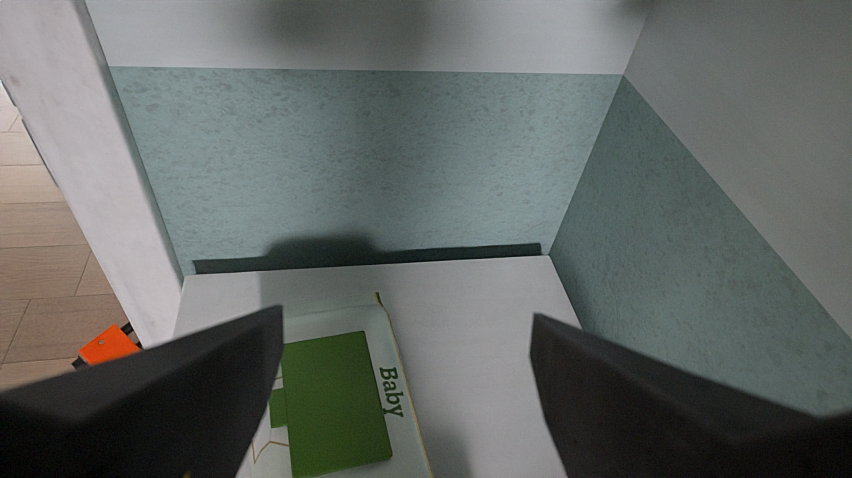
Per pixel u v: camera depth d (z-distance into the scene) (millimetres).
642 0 357
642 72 375
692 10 322
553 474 355
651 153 369
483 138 421
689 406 59
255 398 89
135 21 313
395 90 376
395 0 329
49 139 348
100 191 378
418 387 391
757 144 279
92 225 407
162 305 480
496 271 483
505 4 343
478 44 361
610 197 424
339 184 431
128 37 319
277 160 404
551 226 515
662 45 352
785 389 269
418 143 414
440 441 363
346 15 331
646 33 368
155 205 410
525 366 414
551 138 433
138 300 473
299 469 276
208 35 326
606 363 74
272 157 401
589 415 79
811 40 246
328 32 337
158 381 61
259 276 449
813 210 249
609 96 412
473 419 377
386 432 296
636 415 67
